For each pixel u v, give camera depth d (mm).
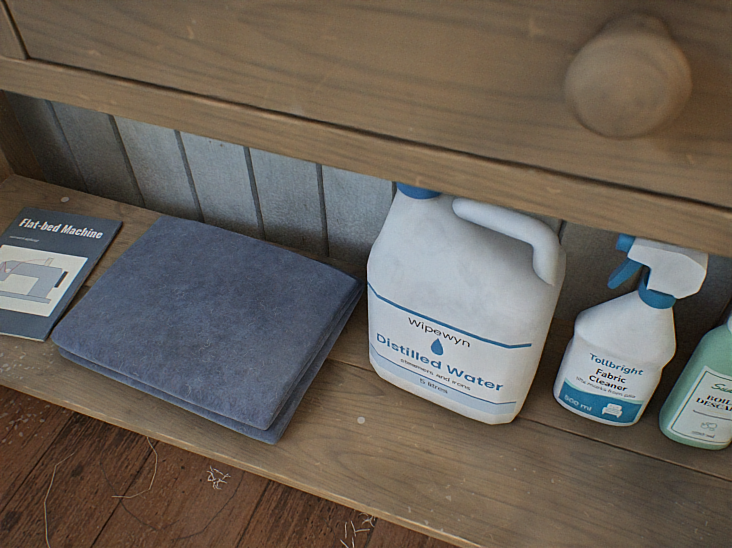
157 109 318
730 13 205
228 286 821
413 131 276
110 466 962
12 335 840
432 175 289
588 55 197
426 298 646
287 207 1013
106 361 758
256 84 287
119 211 991
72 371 807
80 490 939
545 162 265
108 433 997
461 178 285
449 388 734
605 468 723
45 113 1052
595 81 196
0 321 849
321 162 306
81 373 805
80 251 929
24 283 891
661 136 241
